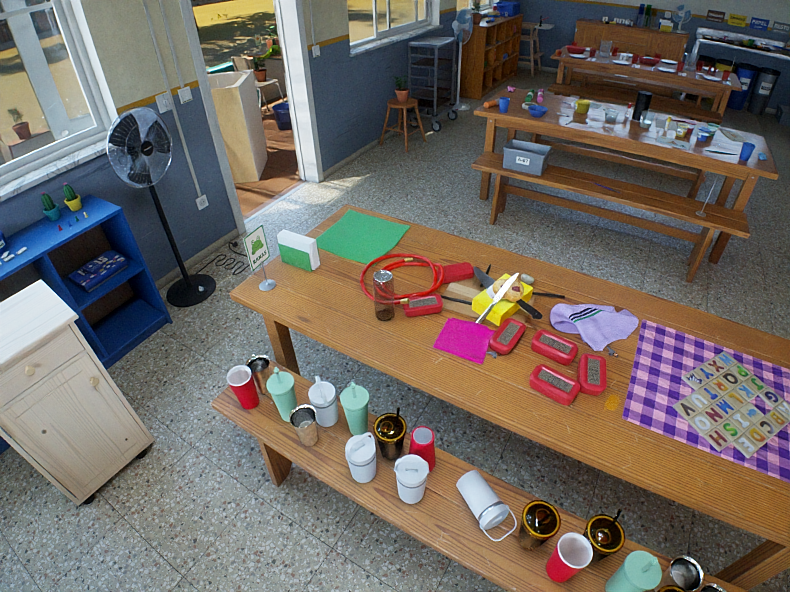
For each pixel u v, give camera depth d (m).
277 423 1.474
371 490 1.278
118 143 2.015
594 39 5.923
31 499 1.680
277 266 1.695
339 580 1.457
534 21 6.597
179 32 2.326
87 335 2.172
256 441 1.914
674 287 2.596
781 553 0.900
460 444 1.864
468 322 1.391
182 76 2.445
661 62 4.461
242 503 1.690
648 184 3.687
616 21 5.886
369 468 1.241
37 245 1.807
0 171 1.886
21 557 1.483
